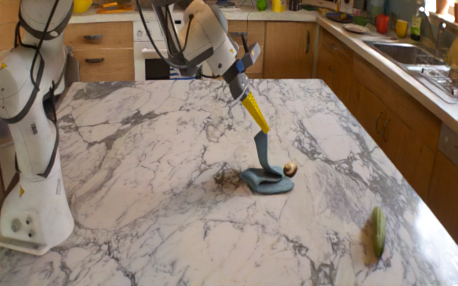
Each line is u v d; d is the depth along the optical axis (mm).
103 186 1126
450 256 887
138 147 1329
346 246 941
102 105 1609
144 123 1484
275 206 1080
